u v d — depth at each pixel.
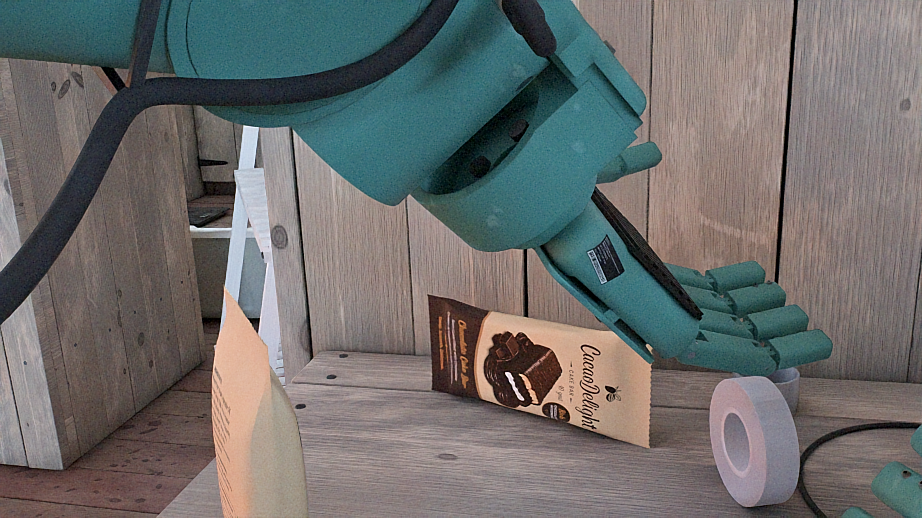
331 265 0.731
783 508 0.494
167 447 1.759
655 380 0.664
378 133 0.285
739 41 0.610
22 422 1.668
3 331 1.615
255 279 2.366
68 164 1.668
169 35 0.208
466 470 0.546
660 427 0.591
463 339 0.619
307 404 0.646
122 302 1.847
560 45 0.287
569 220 0.341
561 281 0.340
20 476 1.668
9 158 1.517
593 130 0.315
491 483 0.530
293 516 0.307
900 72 0.593
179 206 2.053
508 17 0.251
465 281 0.708
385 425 0.609
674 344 0.376
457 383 0.636
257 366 0.302
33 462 1.691
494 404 0.634
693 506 0.499
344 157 0.287
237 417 0.301
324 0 0.225
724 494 0.510
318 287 0.740
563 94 0.309
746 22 0.605
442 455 0.565
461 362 0.628
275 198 0.722
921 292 0.630
